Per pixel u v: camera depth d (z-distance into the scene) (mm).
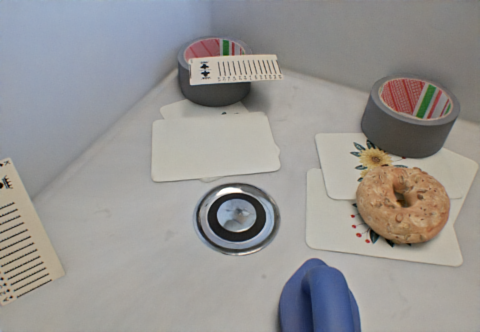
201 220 399
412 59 486
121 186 431
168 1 518
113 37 447
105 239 385
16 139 371
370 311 337
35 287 349
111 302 342
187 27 576
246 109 520
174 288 351
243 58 509
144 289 350
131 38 474
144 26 489
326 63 543
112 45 449
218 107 523
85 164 453
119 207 411
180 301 343
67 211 407
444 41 457
